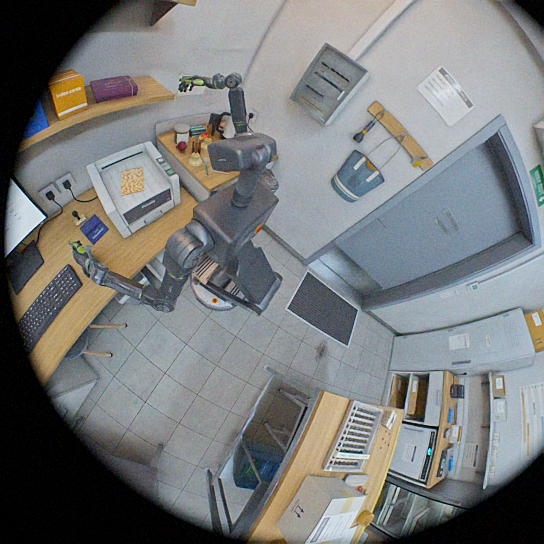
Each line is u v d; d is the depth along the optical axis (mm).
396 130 762
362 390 1494
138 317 756
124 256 450
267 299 876
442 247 1309
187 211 735
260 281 820
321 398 532
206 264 1094
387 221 1405
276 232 1786
